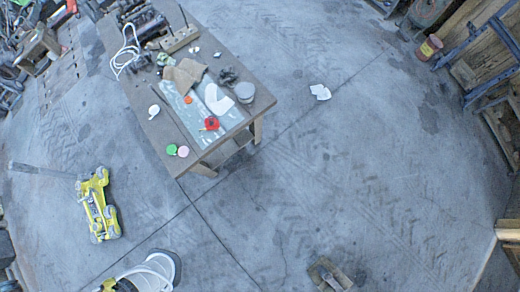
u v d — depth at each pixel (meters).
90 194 1.248
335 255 1.393
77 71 1.843
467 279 1.249
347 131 1.682
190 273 1.329
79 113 1.681
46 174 0.904
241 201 1.502
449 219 1.456
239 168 1.572
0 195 1.337
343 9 2.165
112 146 1.592
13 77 1.693
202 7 2.102
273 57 1.880
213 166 1.279
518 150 1.539
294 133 1.664
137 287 0.818
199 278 1.321
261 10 2.089
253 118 0.849
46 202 1.395
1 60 1.277
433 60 2.017
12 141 1.559
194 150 0.789
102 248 1.331
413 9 1.773
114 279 0.731
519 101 1.179
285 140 1.645
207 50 0.932
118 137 1.618
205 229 1.433
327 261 1.251
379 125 1.709
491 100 1.628
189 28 0.923
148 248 1.366
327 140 1.654
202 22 2.019
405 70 1.922
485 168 1.612
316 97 1.766
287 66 1.853
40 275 1.150
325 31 2.019
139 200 1.472
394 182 1.562
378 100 1.785
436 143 1.679
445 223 1.446
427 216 1.471
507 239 1.196
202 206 1.482
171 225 1.430
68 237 1.323
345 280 1.071
